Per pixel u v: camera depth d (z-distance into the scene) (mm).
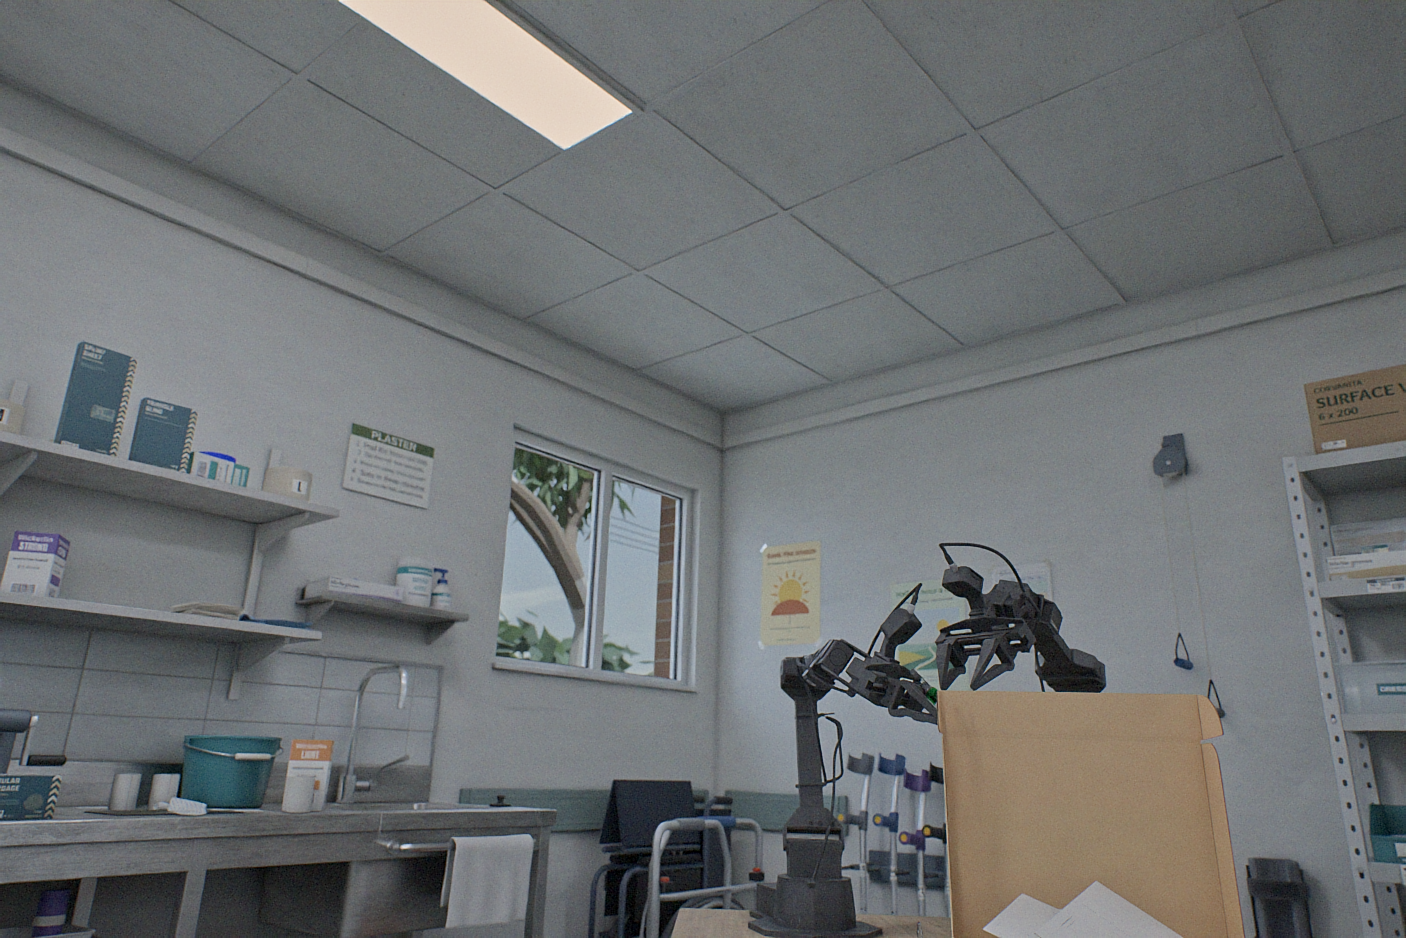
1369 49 2215
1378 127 2459
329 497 2901
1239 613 2921
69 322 2450
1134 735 962
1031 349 3571
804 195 2801
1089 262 3110
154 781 2170
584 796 3428
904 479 3781
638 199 2843
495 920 2329
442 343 3322
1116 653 3116
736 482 4341
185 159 2727
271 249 2872
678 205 2867
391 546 3032
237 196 2849
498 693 3247
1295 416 2958
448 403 3297
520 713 3303
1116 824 941
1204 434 3111
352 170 2748
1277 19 2133
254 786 2326
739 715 4012
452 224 3002
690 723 3952
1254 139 2520
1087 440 3350
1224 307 3170
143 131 2614
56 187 2484
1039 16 2133
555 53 2255
